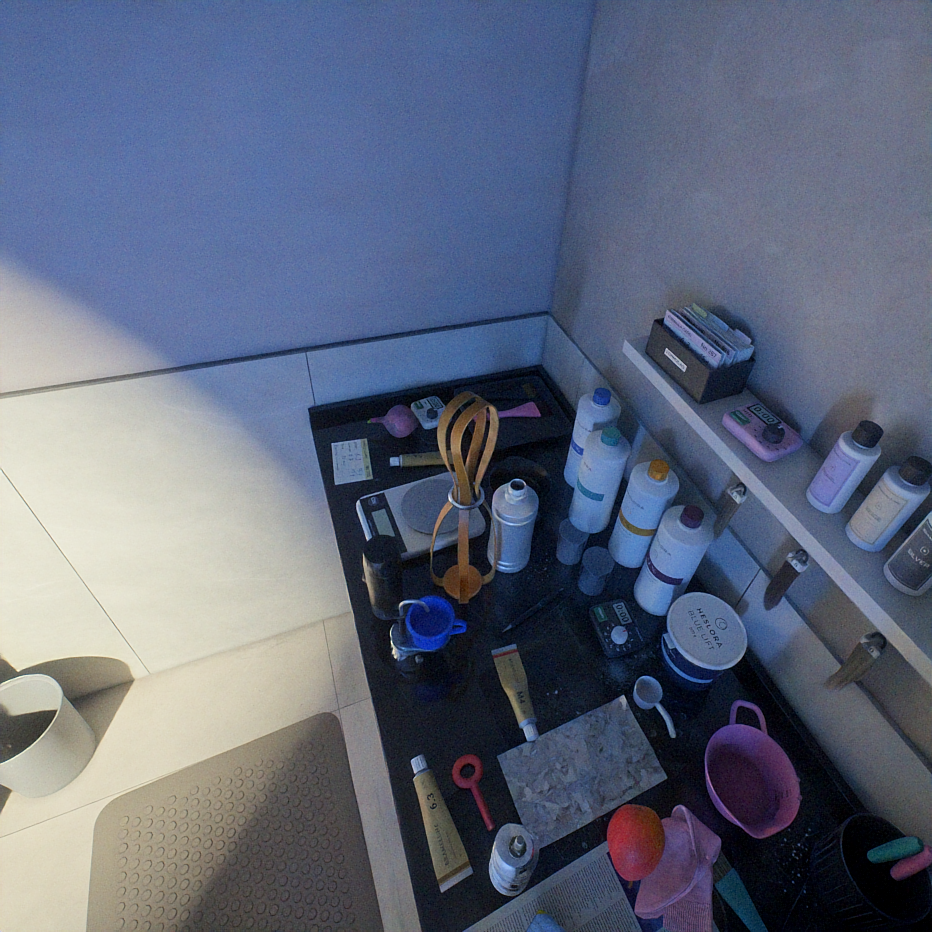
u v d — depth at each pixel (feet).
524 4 3.229
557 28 3.381
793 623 2.800
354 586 3.304
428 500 3.700
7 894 4.249
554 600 3.358
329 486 3.862
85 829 4.588
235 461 4.358
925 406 2.036
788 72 2.289
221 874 4.429
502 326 4.602
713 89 2.670
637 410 3.820
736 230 2.710
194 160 3.052
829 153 2.194
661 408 3.560
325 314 3.936
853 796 2.606
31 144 2.740
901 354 2.082
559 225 4.261
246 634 5.750
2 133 2.674
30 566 4.196
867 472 2.098
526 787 2.592
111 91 2.737
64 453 3.753
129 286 3.310
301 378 4.139
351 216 3.587
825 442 2.467
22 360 3.325
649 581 3.218
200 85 2.861
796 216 2.387
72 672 5.074
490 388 4.805
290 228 3.480
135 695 5.381
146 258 3.255
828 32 2.104
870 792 2.551
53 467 3.783
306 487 4.826
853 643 2.525
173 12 2.651
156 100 2.827
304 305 3.831
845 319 2.267
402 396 4.539
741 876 2.416
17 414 3.473
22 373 3.369
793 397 2.585
